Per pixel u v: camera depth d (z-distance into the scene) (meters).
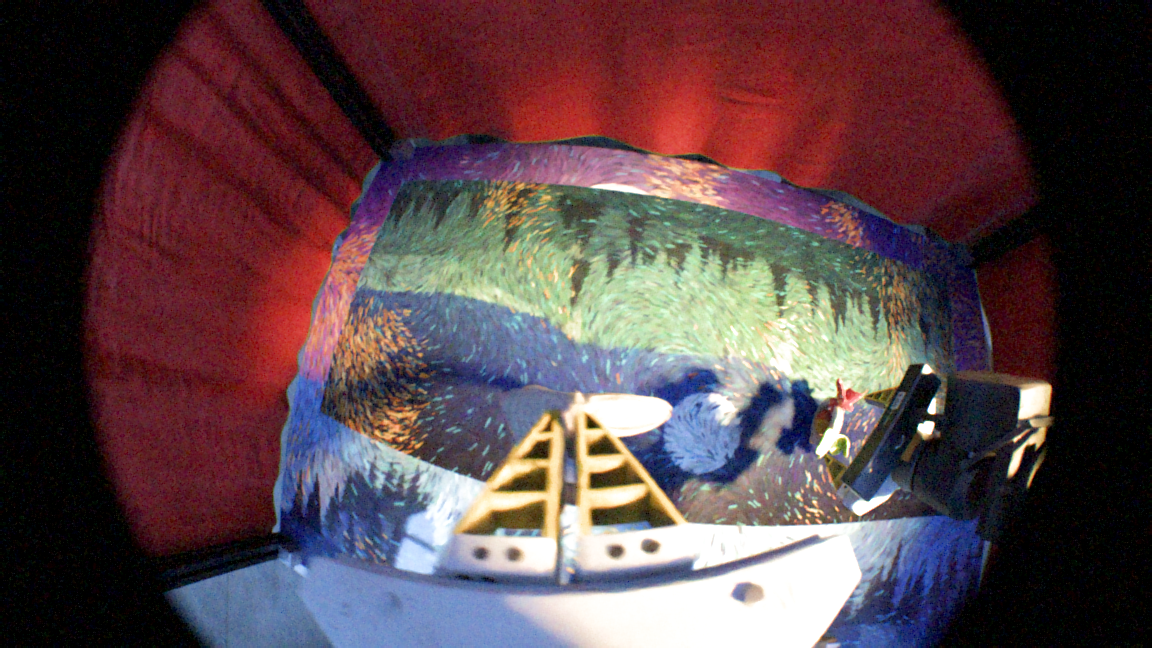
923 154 0.331
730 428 0.438
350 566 0.062
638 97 0.474
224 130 0.285
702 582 0.058
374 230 0.611
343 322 0.557
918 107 0.275
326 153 0.513
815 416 0.413
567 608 0.056
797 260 0.496
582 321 0.507
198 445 0.309
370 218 0.623
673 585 0.059
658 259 0.522
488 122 0.599
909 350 0.420
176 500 0.255
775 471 0.409
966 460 0.118
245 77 0.280
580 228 0.552
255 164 0.367
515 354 0.504
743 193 0.543
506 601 0.058
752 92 0.389
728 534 0.393
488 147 0.635
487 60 0.435
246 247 0.389
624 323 0.499
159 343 0.248
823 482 0.390
